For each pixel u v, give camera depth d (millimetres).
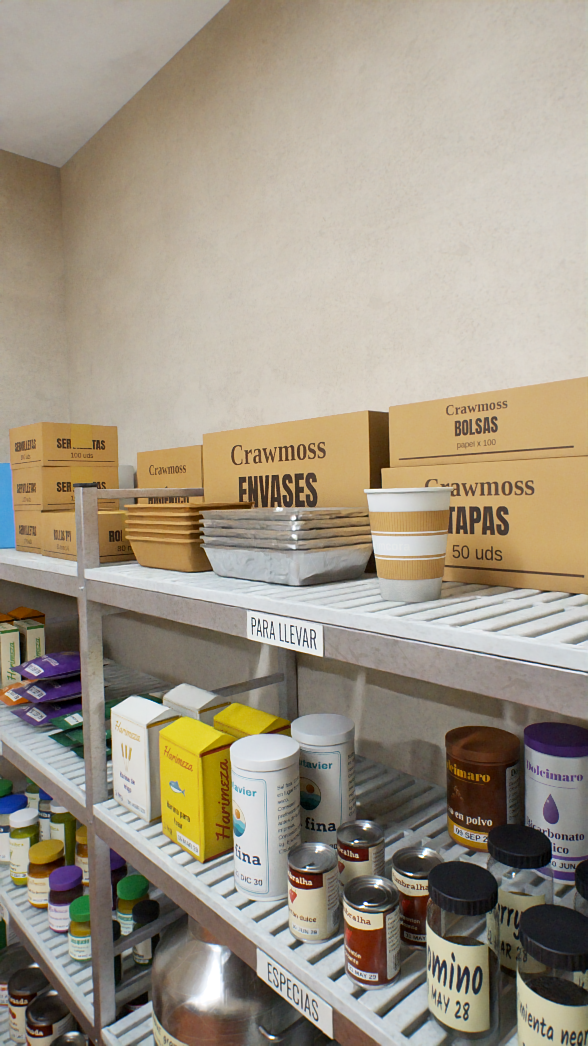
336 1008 636
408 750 1132
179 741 896
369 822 806
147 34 1517
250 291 1407
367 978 640
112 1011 1071
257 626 704
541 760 810
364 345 1170
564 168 887
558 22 885
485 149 975
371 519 660
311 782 857
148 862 916
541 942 510
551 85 896
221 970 884
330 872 712
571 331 889
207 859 867
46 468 1329
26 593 2052
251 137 1383
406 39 1074
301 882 708
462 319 1016
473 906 565
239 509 932
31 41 1531
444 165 1029
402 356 1107
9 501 1521
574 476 662
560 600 629
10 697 1522
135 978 1169
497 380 976
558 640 465
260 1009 860
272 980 710
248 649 1465
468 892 576
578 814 797
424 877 690
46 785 1199
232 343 1463
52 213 2099
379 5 1113
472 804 879
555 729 851
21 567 1252
